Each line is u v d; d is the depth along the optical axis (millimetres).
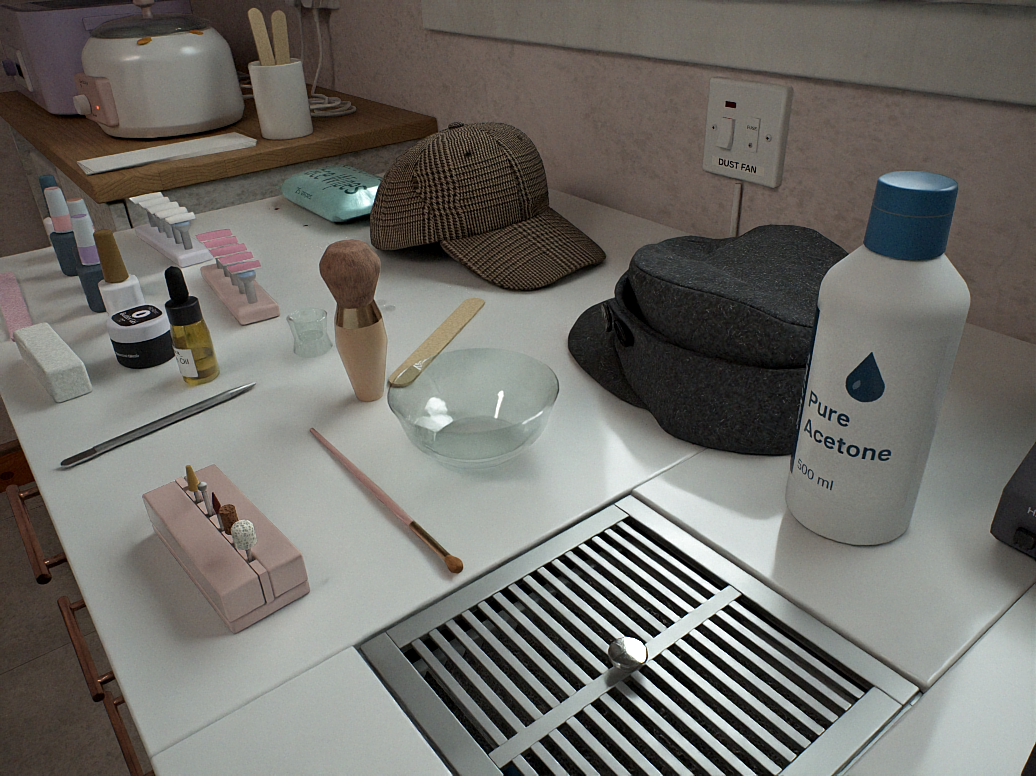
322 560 401
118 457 488
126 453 491
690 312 483
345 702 327
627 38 784
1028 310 584
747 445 458
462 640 355
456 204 700
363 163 1090
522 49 932
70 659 1331
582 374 555
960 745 300
